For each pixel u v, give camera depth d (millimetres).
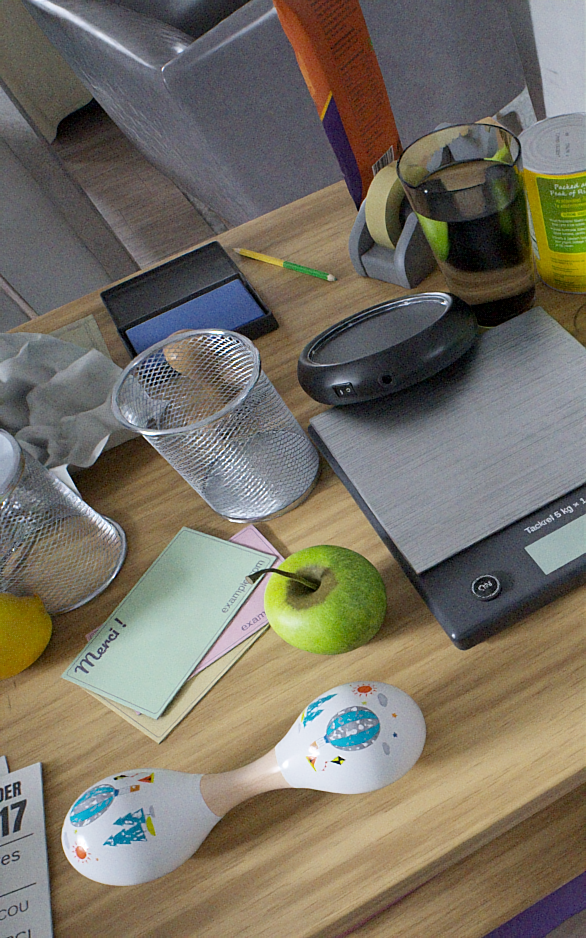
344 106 585
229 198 1508
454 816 402
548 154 515
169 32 1405
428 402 508
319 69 555
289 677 454
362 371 486
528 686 434
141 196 2384
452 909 932
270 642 467
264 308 617
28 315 1693
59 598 502
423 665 448
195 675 459
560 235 547
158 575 497
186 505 529
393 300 565
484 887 941
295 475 526
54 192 1785
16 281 1895
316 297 625
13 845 416
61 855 414
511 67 1656
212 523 519
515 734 421
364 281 629
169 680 457
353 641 429
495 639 451
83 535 478
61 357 606
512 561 446
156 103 1350
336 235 665
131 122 1618
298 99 1408
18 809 426
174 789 376
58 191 1788
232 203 1523
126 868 362
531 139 527
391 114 633
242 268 656
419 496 470
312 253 656
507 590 437
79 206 1835
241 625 472
